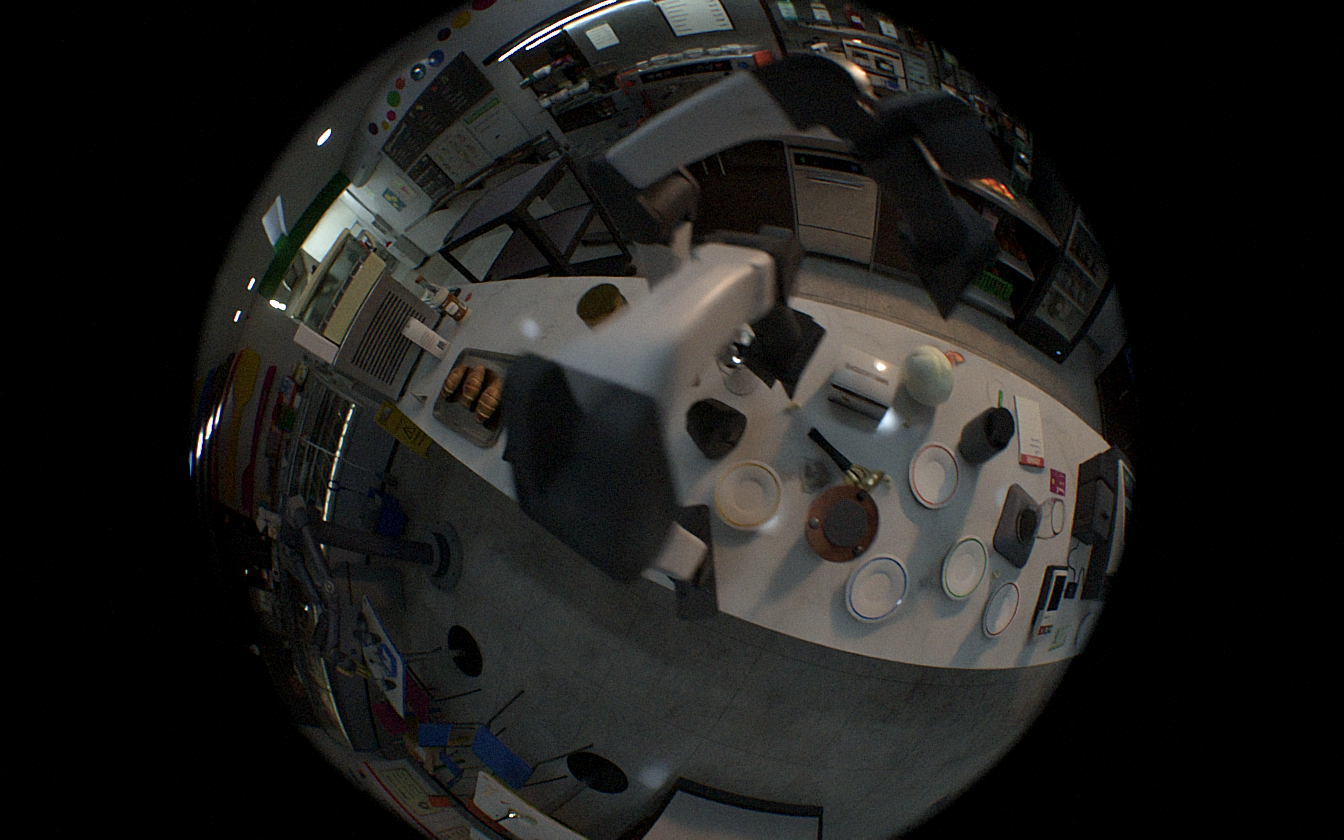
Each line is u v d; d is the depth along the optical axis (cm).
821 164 105.3
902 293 145.4
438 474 219.0
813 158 104.1
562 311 85.5
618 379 14.7
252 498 157.0
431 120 134.2
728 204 157.8
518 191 115.6
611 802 92.6
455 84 95.1
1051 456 29.9
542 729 126.0
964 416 43.3
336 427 222.6
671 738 108.7
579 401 18.1
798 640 112.5
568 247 140.9
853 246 145.8
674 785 87.1
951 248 14.9
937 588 36.3
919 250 18.1
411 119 122.3
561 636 146.1
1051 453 30.1
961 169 7.5
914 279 143.0
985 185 51.3
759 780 83.2
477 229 114.7
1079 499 20.2
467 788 105.2
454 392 91.8
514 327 91.4
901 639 35.6
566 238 146.5
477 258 336.1
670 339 16.8
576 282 88.4
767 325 34.1
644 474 14.7
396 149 163.7
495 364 87.8
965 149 5.8
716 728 105.6
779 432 55.8
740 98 12.4
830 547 35.2
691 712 112.7
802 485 51.4
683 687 119.3
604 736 117.0
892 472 46.5
